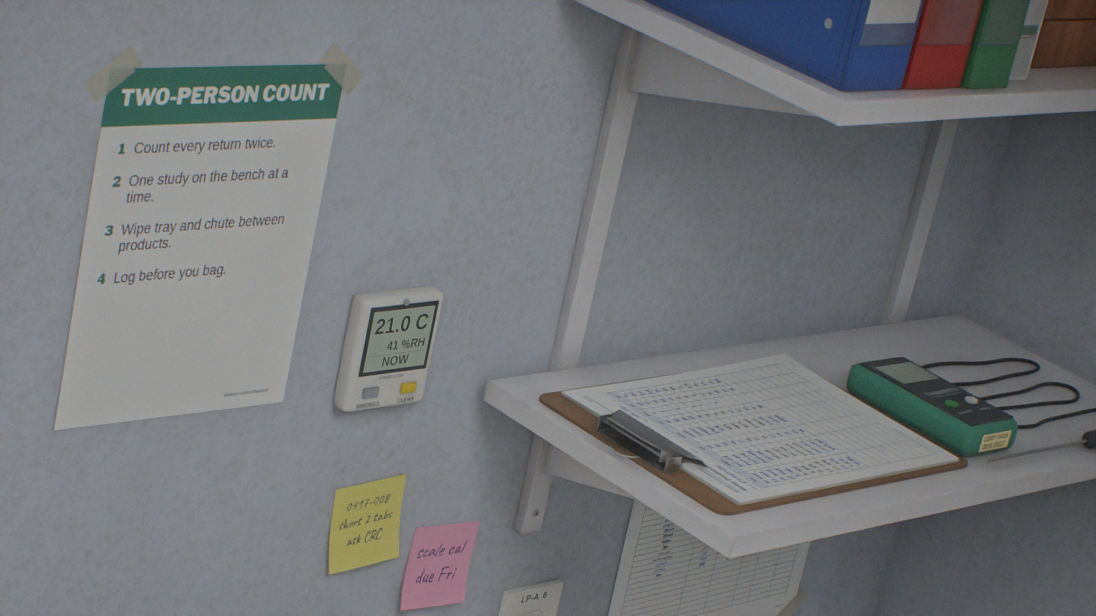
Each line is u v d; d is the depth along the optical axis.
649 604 2.545
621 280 2.322
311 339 2.107
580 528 2.430
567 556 2.435
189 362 2.031
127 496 2.049
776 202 2.417
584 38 2.165
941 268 2.630
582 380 2.284
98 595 2.073
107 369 1.980
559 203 2.228
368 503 2.228
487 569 2.368
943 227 2.603
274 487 2.150
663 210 2.319
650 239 2.324
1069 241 2.571
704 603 2.604
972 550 2.707
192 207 1.968
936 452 2.278
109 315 1.960
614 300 2.327
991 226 2.640
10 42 1.803
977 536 2.700
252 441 2.112
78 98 1.860
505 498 2.343
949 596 2.737
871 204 2.511
